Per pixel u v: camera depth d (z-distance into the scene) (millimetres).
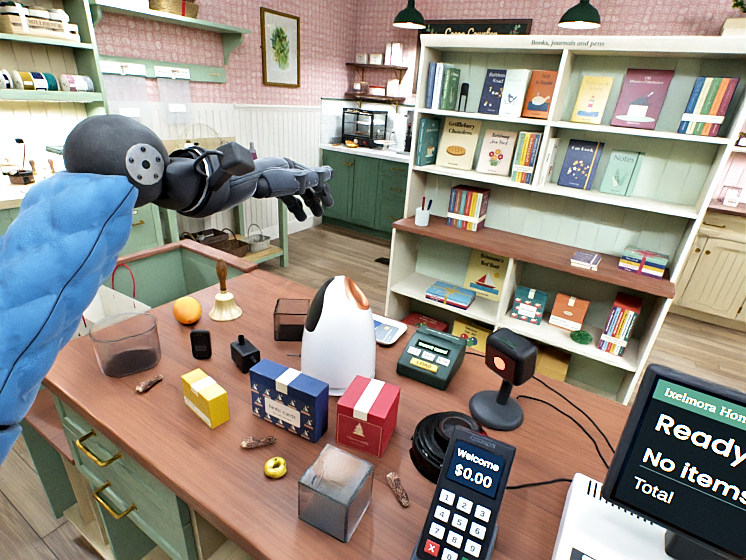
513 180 1940
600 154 1847
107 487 940
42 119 2397
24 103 2309
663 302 1709
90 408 749
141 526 880
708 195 1563
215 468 653
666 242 1851
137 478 797
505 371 745
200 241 3284
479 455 530
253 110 3631
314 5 3882
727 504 451
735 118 1509
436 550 513
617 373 2158
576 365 2261
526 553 567
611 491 506
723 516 453
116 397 779
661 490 480
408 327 1093
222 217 3689
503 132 2042
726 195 3166
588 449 749
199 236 3358
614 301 1876
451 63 2085
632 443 492
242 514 588
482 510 510
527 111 1912
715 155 1664
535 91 1884
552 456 728
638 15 3225
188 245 1461
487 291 2331
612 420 824
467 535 510
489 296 2330
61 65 2399
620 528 551
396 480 641
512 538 585
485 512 508
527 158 1876
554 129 1872
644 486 488
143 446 681
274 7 3519
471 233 2137
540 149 1823
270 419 744
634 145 1795
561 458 725
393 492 638
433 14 4018
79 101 2353
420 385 878
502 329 768
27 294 265
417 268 2601
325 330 777
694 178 1724
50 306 274
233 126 3514
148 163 313
